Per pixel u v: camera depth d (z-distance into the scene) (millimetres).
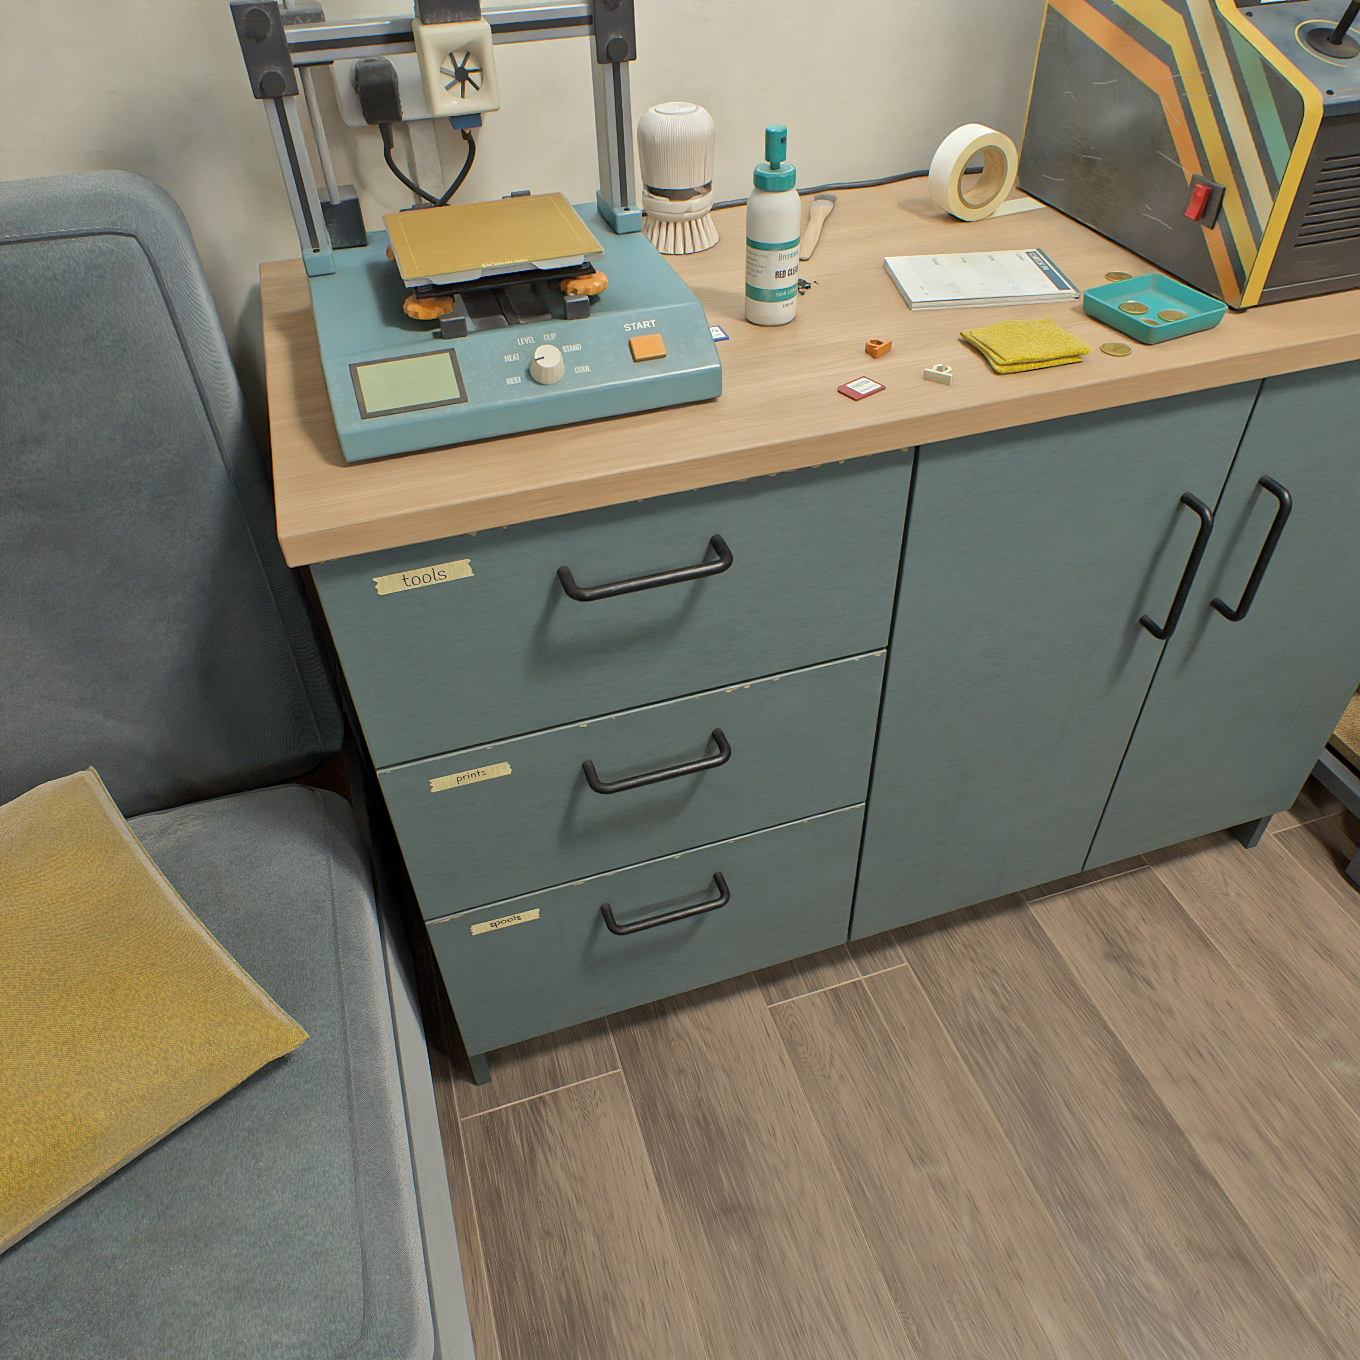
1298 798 1542
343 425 721
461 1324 929
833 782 1050
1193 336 864
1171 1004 1302
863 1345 1037
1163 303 907
